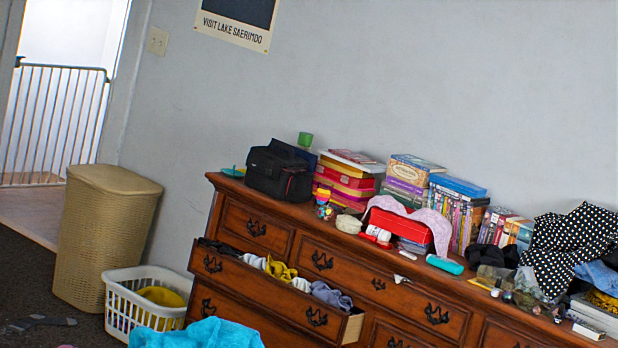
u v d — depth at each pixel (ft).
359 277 13.553
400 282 13.217
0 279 17.379
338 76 15.541
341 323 13.363
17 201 21.259
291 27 15.959
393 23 15.000
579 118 13.578
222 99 16.743
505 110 14.129
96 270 16.774
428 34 14.705
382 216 13.662
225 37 16.649
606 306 12.329
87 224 16.731
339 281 13.722
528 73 13.928
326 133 15.701
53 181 23.099
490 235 13.839
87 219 16.719
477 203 13.945
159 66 17.432
